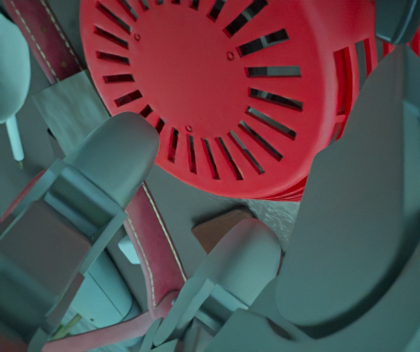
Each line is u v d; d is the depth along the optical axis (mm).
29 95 399
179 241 389
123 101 275
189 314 125
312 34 146
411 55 59
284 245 305
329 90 157
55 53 302
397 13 124
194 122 210
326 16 144
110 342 402
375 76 60
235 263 134
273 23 153
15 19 282
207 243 344
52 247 99
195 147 221
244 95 182
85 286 458
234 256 136
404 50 59
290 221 286
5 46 361
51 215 104
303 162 184
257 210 300
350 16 145
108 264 485
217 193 233
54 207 125
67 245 102
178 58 191
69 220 118
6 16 344
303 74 158
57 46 303
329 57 149
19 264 89
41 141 441
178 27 180
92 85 248
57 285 93
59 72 304
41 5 296
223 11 162
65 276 96
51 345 401
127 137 128
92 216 125
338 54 155
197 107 203
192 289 132
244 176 212
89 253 114
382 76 57
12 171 550
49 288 91
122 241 421
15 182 568
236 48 170
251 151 199
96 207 120
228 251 138
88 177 118
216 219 323
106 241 117
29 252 93
